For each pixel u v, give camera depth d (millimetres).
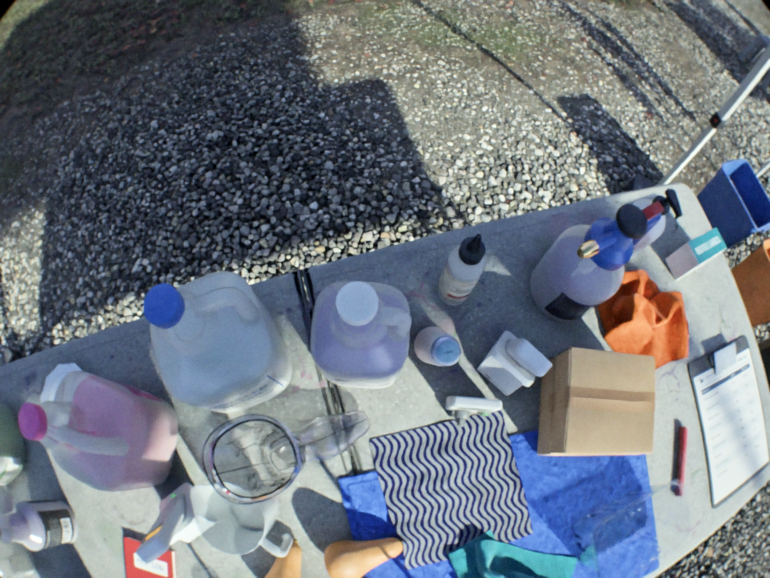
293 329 673
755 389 646
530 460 611
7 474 509
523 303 698
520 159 1700
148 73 1866
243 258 1535
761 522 1183
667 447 617
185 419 618
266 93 1806
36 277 1462
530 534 570
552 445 554
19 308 1409
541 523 577
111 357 643
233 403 548
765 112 2098
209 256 1520
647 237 641
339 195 1603
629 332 662
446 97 1803
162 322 379
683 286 720
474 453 613
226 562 544
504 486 595
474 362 664
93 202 1586
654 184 1609
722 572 1106
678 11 2455
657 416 637
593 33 2097
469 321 685
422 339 618
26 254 1497
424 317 685
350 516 579
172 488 579
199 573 533
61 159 1681
